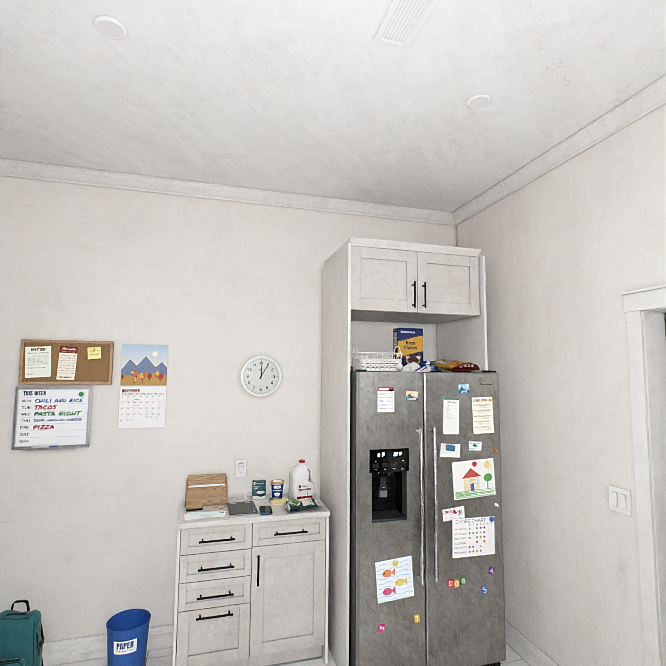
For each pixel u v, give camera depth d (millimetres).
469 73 1897
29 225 2769
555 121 2255
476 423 2625
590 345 2305
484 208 3238
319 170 2829
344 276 2717
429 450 2527
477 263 2949
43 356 2717
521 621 2735
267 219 3193
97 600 2698
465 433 2600
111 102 2124
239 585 2542
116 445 2799
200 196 3067
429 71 1886
